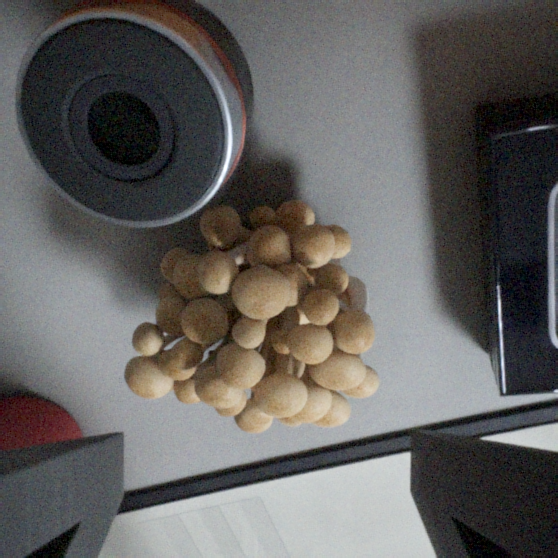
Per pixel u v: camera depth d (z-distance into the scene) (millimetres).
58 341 341
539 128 239
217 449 364
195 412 354
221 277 229
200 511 380
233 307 274
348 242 271
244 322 237
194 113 191
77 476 93
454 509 95
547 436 334
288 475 364
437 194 286
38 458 84
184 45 185
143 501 383
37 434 339
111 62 186
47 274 323
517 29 255
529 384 289
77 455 92
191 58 187
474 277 303
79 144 199
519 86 264
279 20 260
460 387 331
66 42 186
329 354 250
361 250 302
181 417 356
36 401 354
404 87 267
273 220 284
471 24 255
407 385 333
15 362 349
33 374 352
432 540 103
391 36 259
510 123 241
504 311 274
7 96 285
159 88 188
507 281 268
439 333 318
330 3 256
